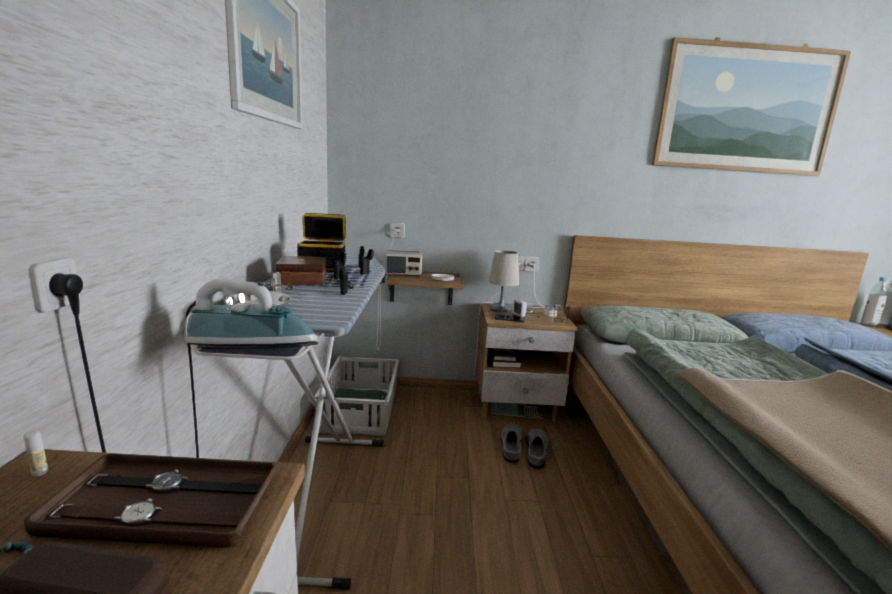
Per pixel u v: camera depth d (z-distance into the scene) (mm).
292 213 1940
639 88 2346
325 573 1459
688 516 1257
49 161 737
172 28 1040
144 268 992
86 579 451
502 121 2391
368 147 2427
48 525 551
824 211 2511
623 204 2504
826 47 2291
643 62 2314
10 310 683
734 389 1502
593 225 2535
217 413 1364
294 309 1261
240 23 1352
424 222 2533
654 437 1584
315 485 1864
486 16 2260
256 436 1676
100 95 837
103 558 476
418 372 2774
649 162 2444
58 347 775
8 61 656
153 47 978
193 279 1193
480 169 2456
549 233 2547
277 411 1887
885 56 2300
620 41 2288
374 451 2115
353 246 2569
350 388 2703
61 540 555
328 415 2206
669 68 2303
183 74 1095
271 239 1720
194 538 555
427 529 1667
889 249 2566
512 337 2290
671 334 2215
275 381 1845
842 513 958
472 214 2520
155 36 982
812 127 2386
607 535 1686
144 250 989
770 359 1859
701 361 1825
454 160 2444
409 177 2468
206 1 1175
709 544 1154
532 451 2159
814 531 1036
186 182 1135
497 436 2297
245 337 1009
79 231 807
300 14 1894
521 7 2249
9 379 687
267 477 661
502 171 2459
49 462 695
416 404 2569
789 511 1094
